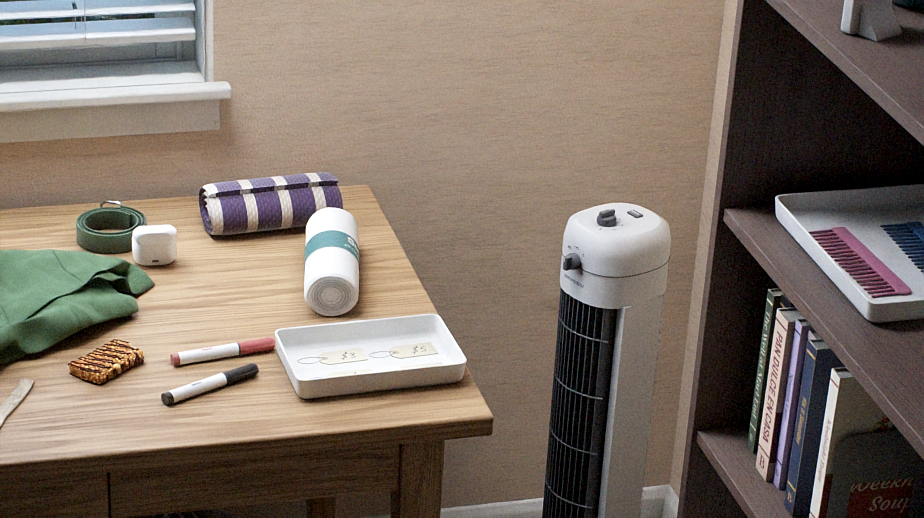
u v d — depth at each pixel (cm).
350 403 281.0
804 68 256.8
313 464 282.2
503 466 376.7
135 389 281.7
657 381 376.1
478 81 339.4
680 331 372.1
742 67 254.6
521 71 340.4
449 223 350.5
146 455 269.5
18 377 283.1
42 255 300.1
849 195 262.8
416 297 307.3
